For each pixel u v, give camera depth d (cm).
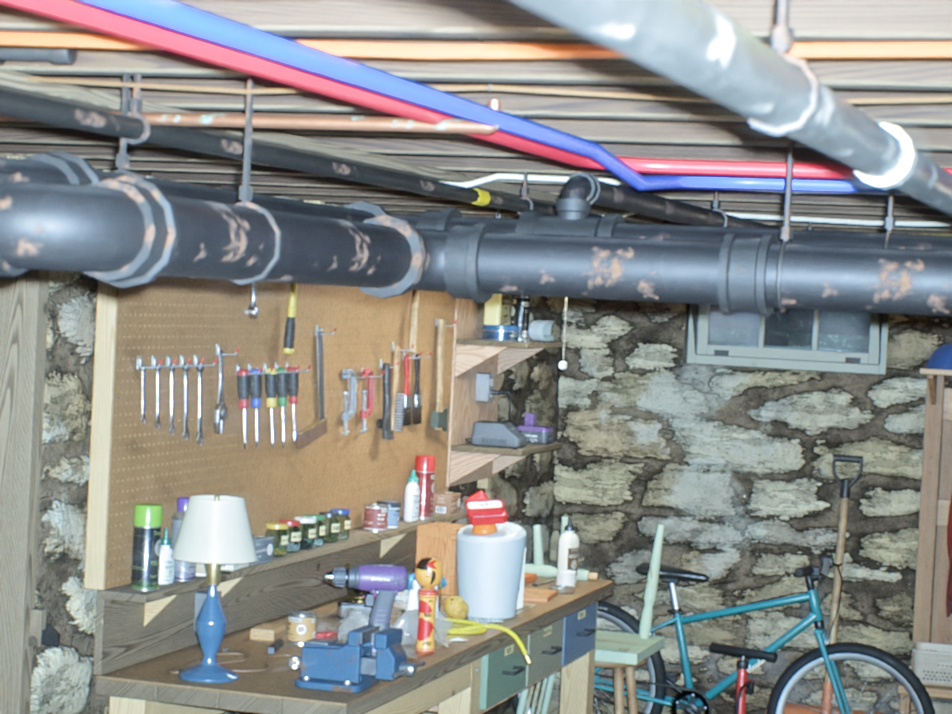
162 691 483.5
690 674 782.2
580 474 868.4
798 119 153.7
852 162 190.0
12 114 232.6
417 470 678.5
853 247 294.8
